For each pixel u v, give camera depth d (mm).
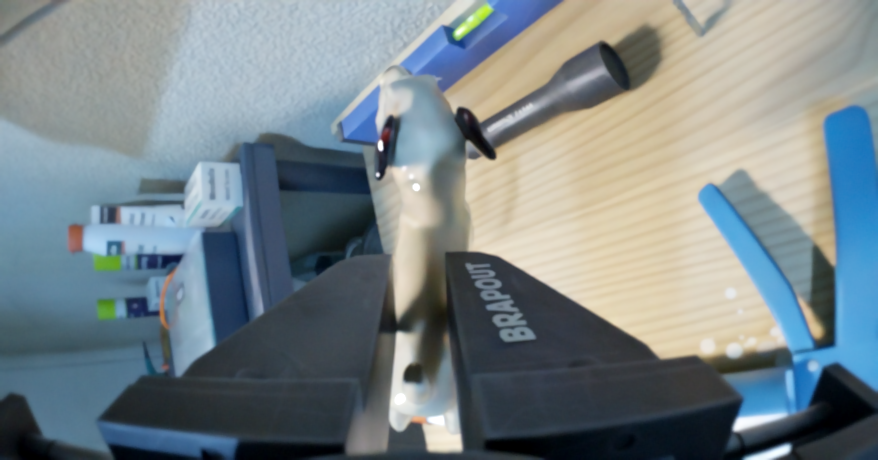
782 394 165
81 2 253
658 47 260
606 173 293
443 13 358
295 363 72
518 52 349
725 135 231
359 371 69
